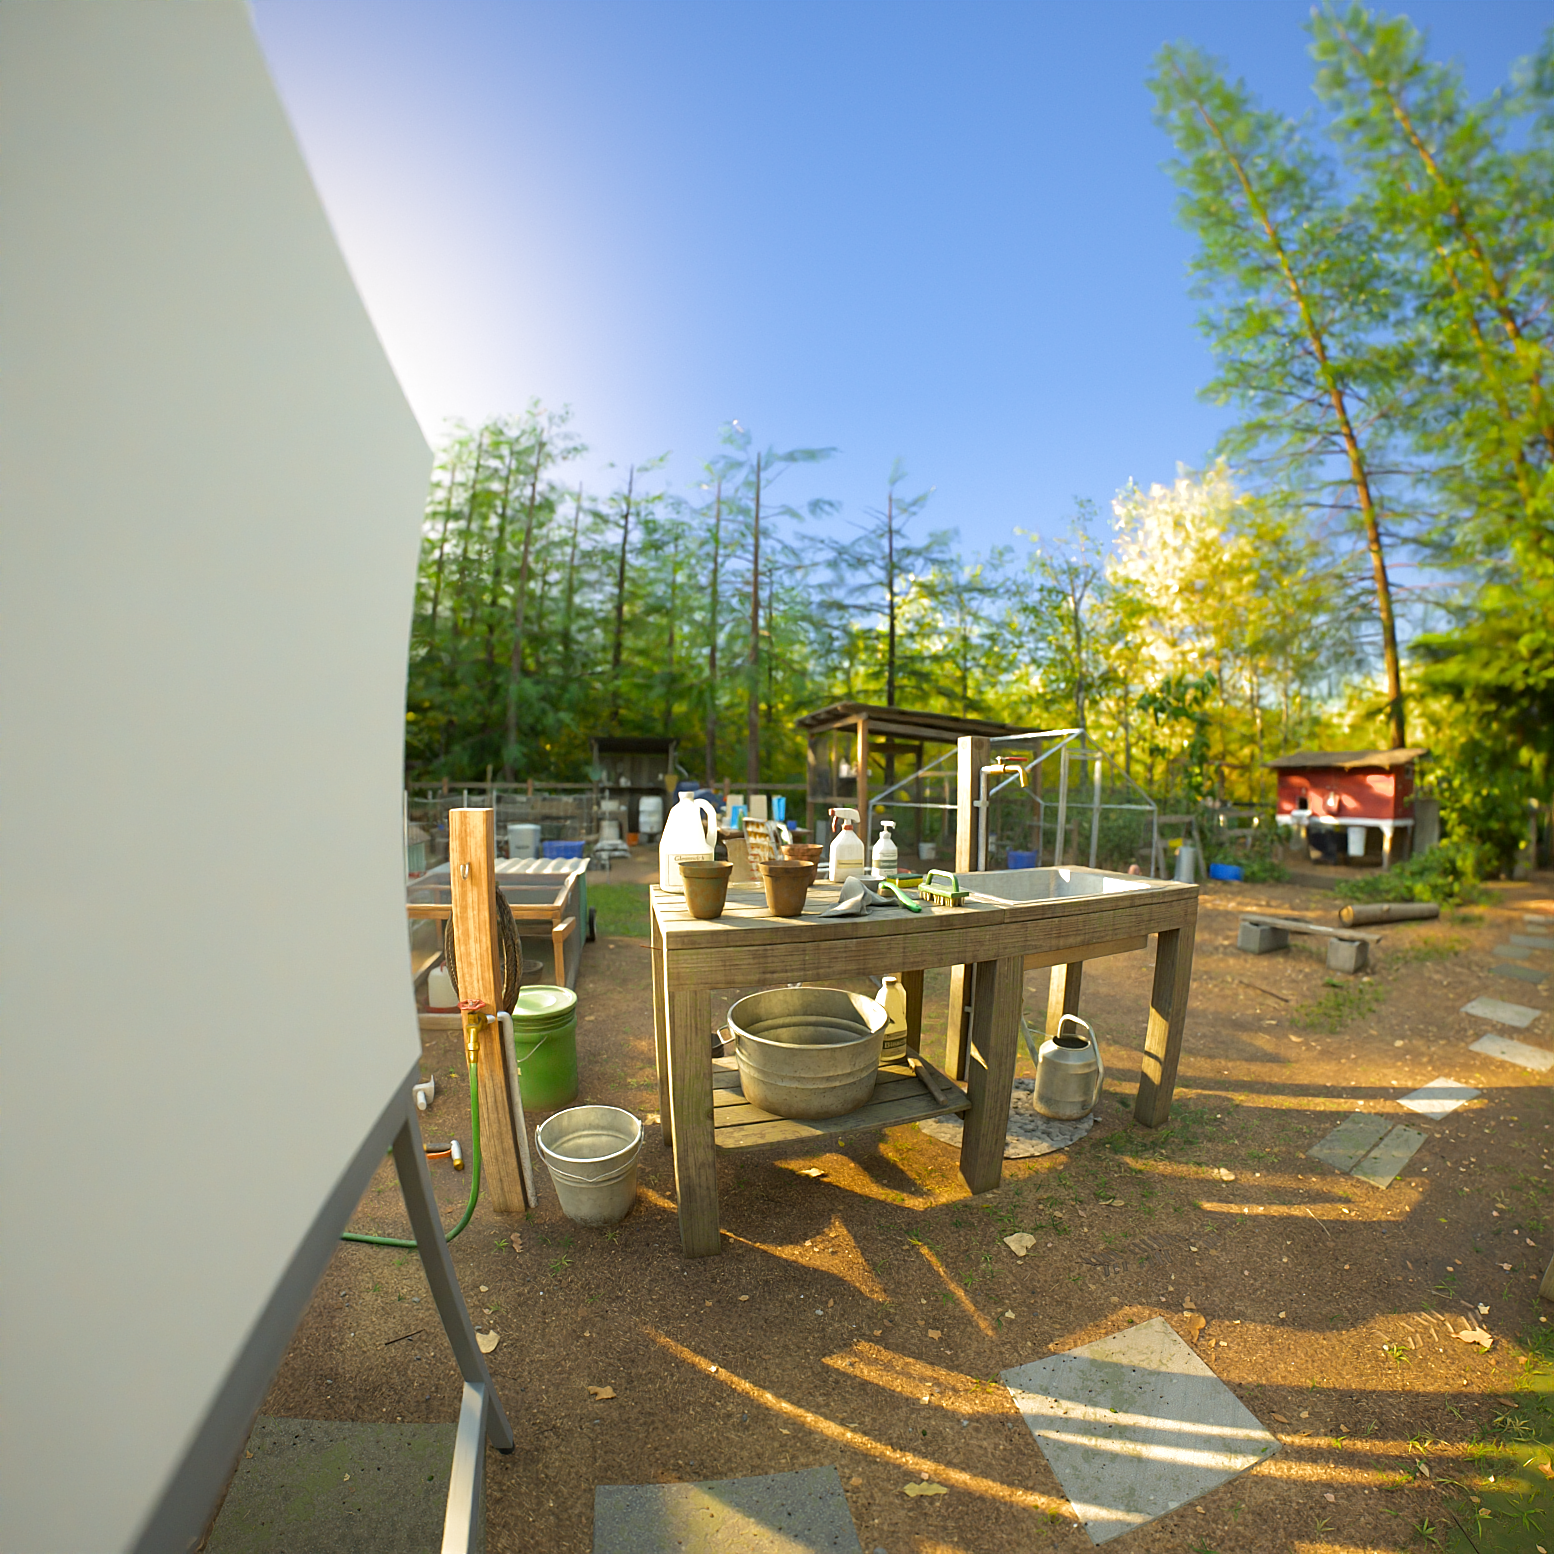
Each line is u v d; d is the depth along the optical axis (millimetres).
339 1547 322
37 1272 78
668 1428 691
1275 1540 333
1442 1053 1601
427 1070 1925
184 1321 141
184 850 227
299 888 362
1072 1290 997
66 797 141
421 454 545
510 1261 1060
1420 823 6735
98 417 122
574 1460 595
